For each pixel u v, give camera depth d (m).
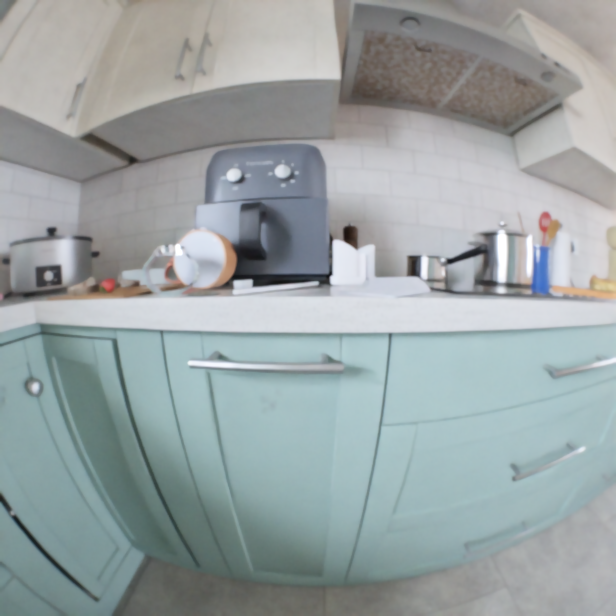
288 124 0.693
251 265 0.479
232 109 0.582
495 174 0.775
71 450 0.361
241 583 0.492
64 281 0.551
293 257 0.473
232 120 0.644
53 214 0.723
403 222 0.836
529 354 0.298
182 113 0.558
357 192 0.827
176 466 0.356
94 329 0.321
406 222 0.836
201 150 0.818
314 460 0.347
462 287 0.401
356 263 0.476
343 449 0.333
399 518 0.359
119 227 0.878
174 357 0.320
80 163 0.674
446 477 0.348
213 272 0.394
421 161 0.792
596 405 0.318
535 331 0.292
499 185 0.782
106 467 0.385
